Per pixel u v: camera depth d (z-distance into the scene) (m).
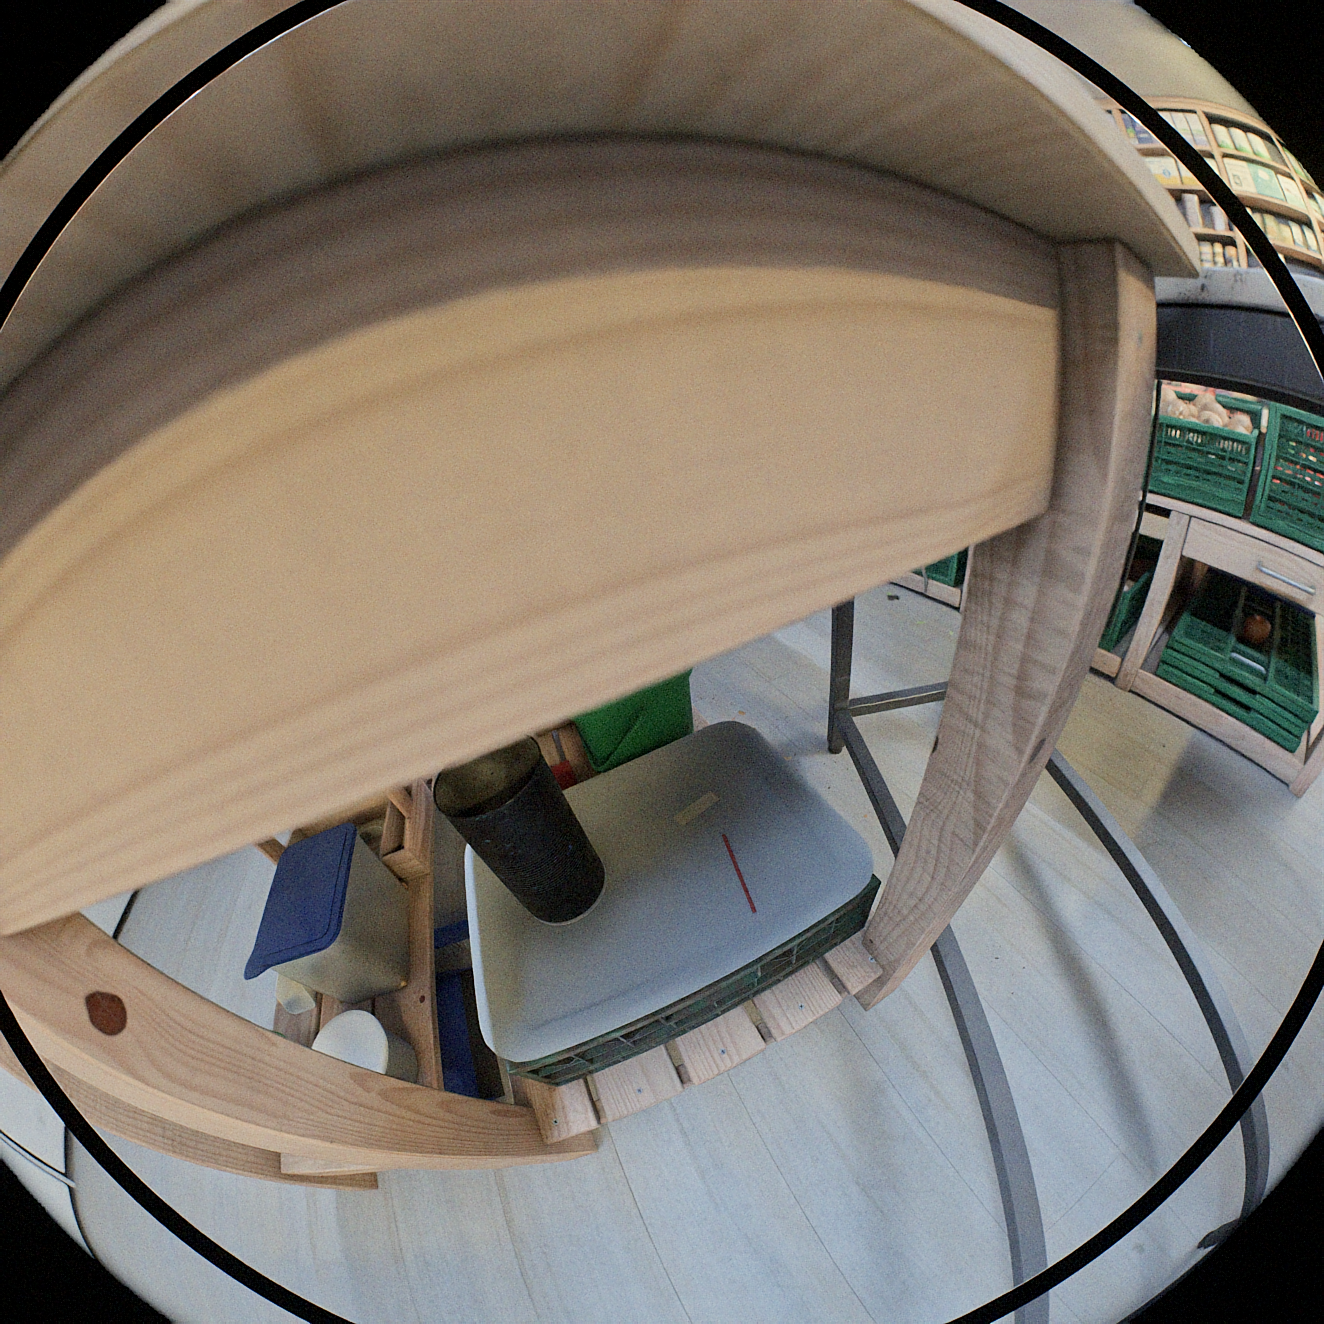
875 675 1.074
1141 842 0.485
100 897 0.053
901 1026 0.433
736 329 0.061
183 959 0.640
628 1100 0.327
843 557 0.092
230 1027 0.117
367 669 0.064
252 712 0.058
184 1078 0.078
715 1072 0.338
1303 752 0.335
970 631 0.182
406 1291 0.175
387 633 0.063
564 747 0.844
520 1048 0.282
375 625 0.061
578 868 0.380
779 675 1.174
